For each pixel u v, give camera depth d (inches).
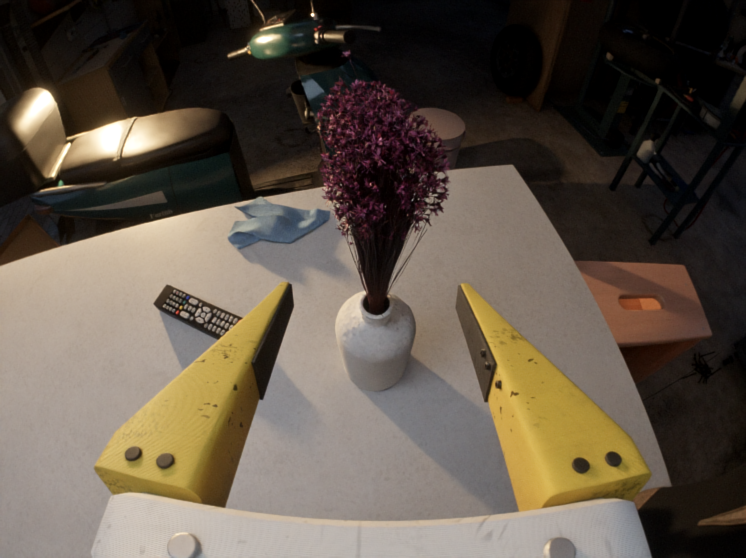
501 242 27.25
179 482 2.56
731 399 49.07
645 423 18.94
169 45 126.23
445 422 19.99
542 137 92.30
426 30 139.07
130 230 28.58
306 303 24.45
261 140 90.75
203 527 1.97
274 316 5.23
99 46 72.54
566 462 2.73
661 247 70.66
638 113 91.47
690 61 95.46
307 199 29.88
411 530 2.04
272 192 64.46
